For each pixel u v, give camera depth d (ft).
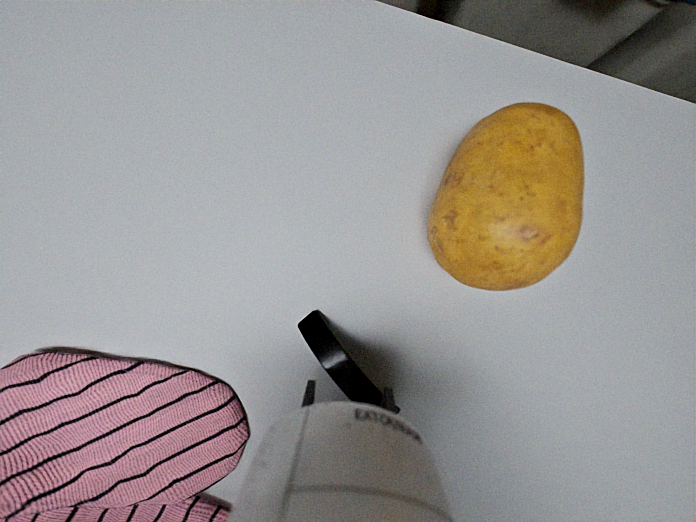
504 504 0.575
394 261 0.548
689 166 0.618
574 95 0.588
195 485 0.480
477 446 0.568
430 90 0.554
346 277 0.538
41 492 0.415
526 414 0.579
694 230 0.620
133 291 0.498
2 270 0.475
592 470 0.596
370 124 0.542
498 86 0.569
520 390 0.577
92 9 0.488
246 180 0.517
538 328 0.581
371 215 0.543
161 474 0.470
